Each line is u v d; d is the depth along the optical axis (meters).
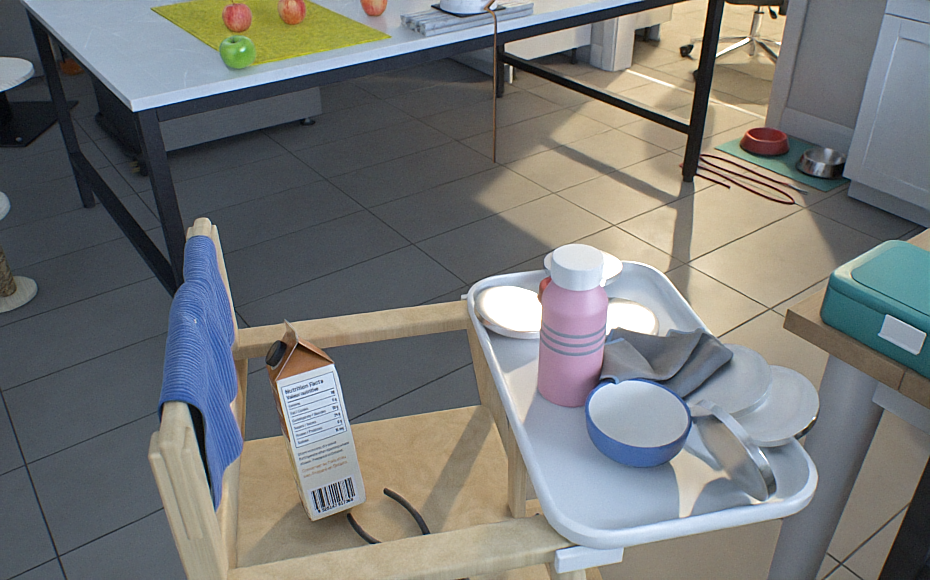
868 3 2.864
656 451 0.716
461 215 2.737
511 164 3.089
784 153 3.117
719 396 0.807
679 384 0.818
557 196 2.851
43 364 2.068
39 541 1.587
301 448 0.888
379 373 2.020
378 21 2.095
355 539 0.913
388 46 1.908
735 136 3.291
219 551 0.641
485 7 2.008
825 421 1.035
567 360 0.792
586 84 3.219
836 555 1.539
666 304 0.985
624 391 0.801
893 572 0.822
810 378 1.987
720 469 0.753
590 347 0.786
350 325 0.965
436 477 0.991
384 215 2.743
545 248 2.541
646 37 4.435
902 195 2.578
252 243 2.588
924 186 2.517
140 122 1.648
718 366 0.826
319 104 3.389
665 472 0.751
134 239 2.184
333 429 0.899
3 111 3.461
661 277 1.012
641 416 0.799
